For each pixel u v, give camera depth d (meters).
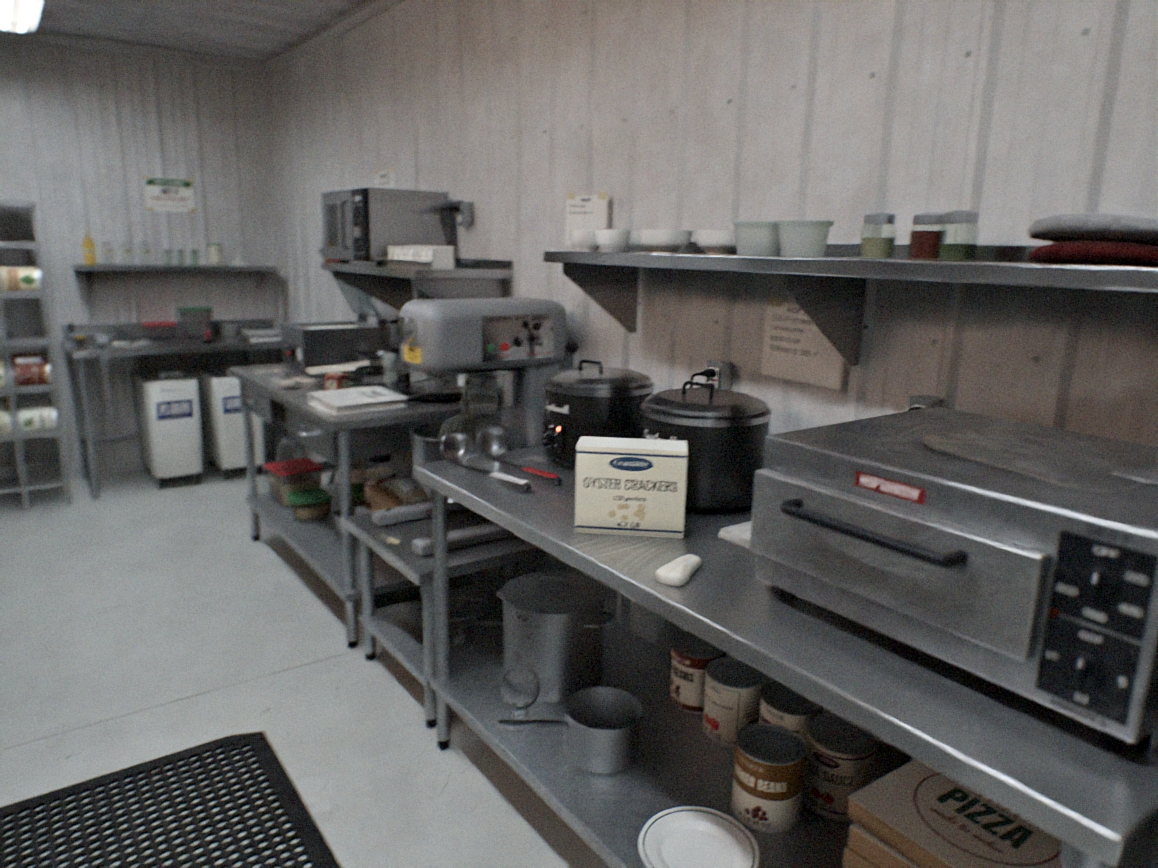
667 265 1.988
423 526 2.825
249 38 4.797
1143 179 1.453
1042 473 1.189
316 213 4.988
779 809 1.816
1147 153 1.444
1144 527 0.969
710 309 2.363
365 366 3.440
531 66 2.955
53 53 4.731
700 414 1.868
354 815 2.195
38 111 4.741
